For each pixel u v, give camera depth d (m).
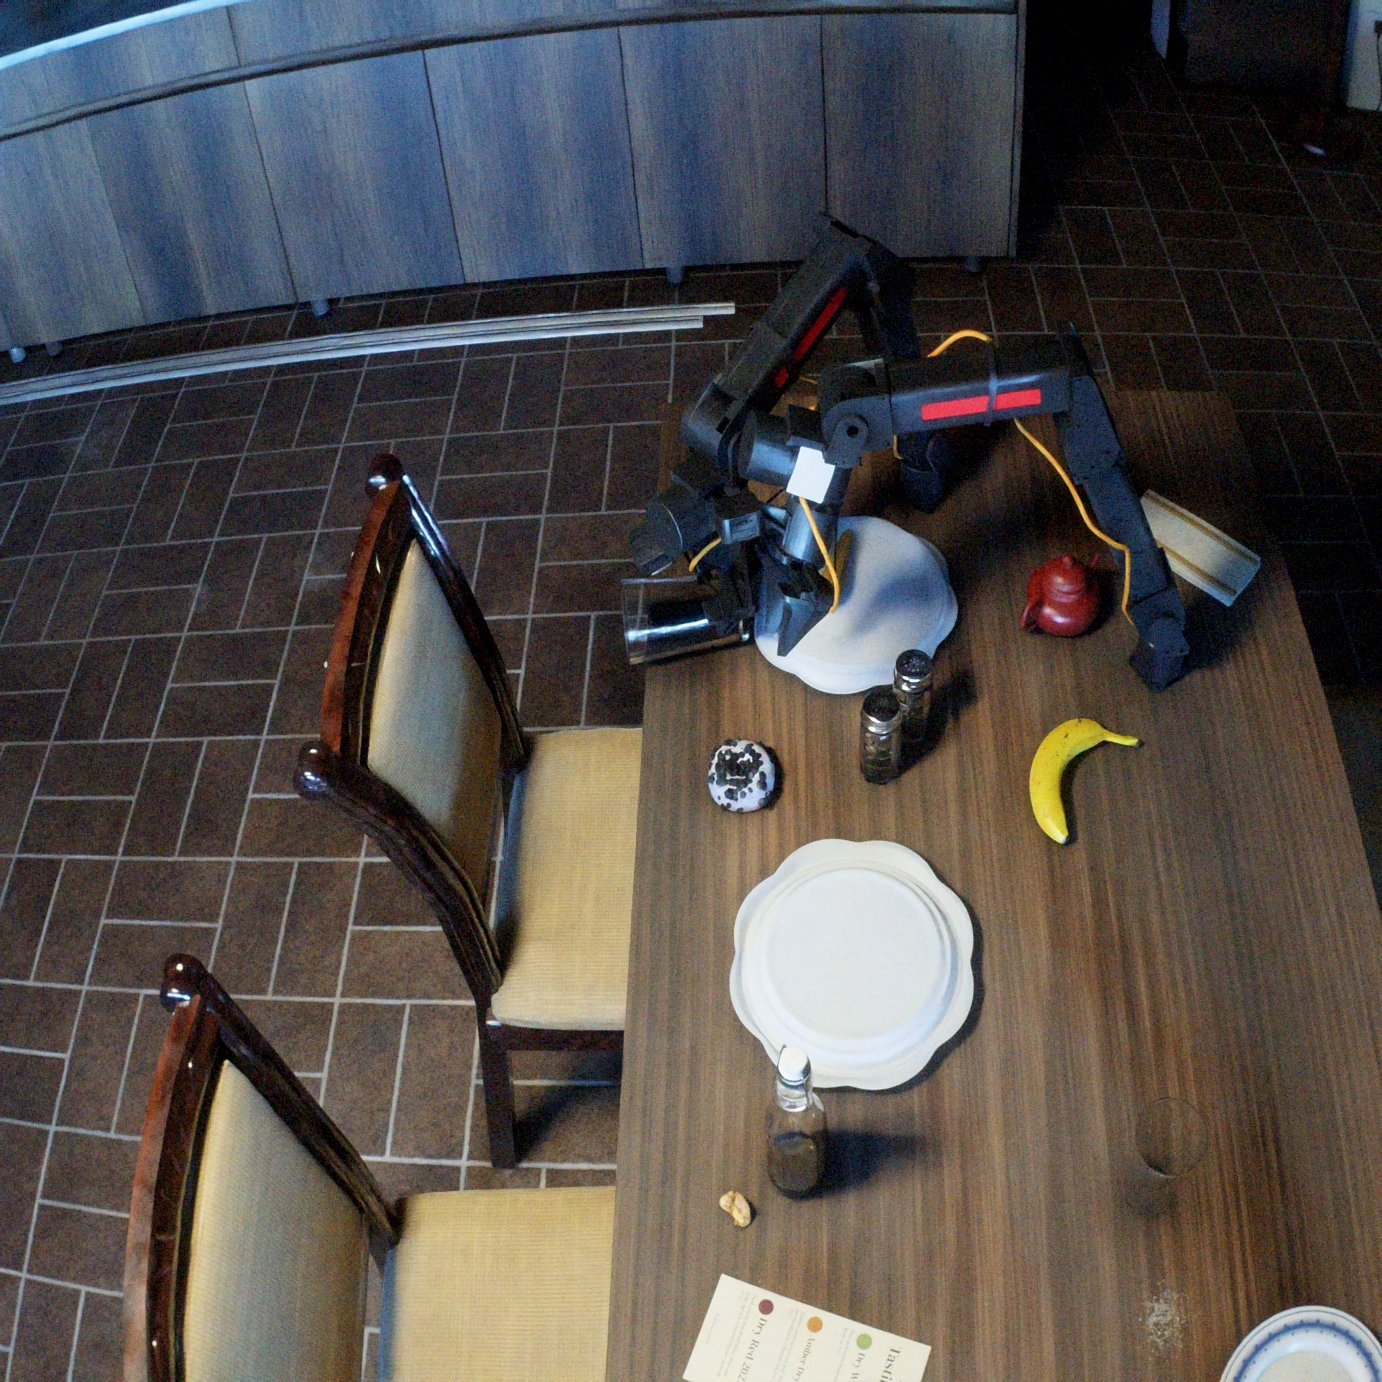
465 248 3.349
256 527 3.103
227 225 3.295
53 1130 2.219
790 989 1.388
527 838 1.925
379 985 2.362
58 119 3.098
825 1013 1.368
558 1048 1.841
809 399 1.974
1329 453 2.950
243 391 3.428
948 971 1.388
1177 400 1.917
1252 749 1.541
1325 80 3.676
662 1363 1.198
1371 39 3.770
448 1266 1.555
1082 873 1.469
